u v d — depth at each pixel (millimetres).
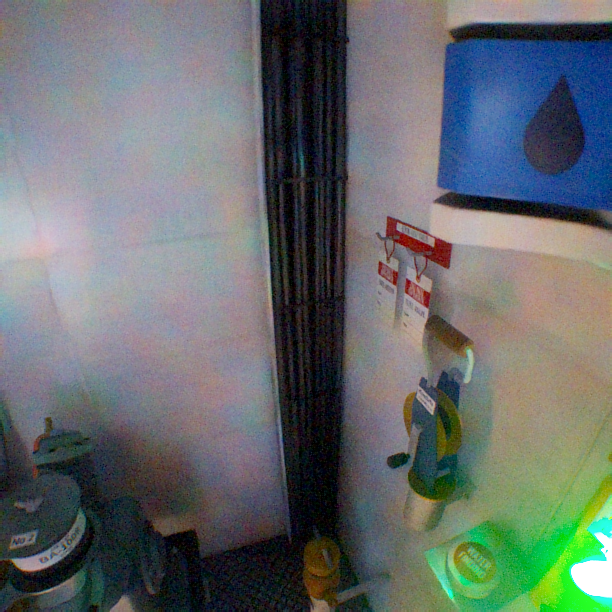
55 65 565
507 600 399
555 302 363
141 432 953
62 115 603
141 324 835
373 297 781
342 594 871
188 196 761
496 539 477
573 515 360
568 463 364
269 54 662
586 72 161
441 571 441
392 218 650
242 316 926
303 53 661
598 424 323
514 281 415
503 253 425
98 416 885
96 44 575
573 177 185
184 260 814
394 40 538
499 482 478
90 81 598
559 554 302
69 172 650
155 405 936
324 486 1246
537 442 407
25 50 539
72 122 615
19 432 817
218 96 698
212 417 1019
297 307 926
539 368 395
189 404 974
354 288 867
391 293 661
